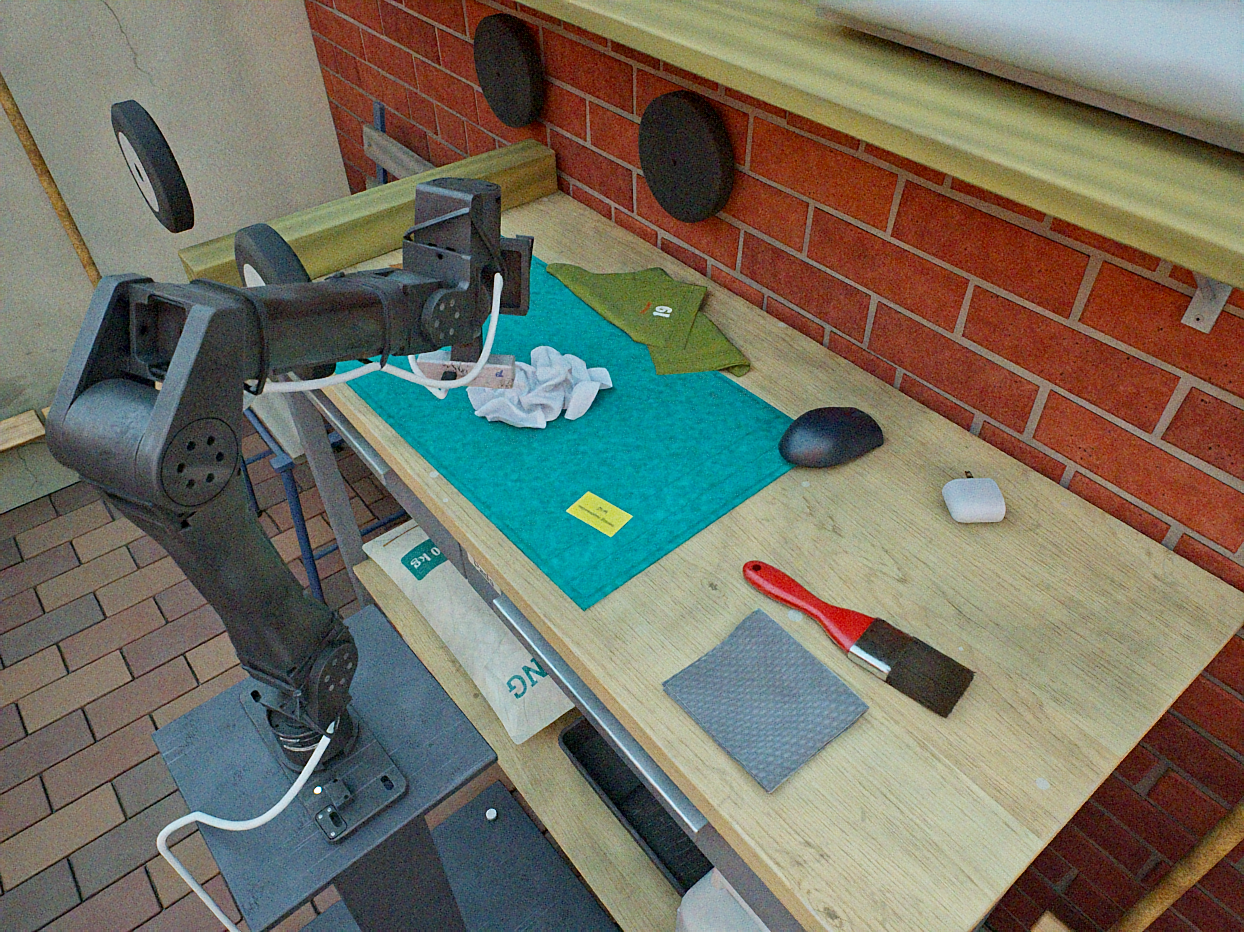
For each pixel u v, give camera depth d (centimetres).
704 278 124.2
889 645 76.2
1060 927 118.6
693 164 110.0
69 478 220.7
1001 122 58.4
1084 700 73.9
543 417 99.6
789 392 104.9
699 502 91.0
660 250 130.1
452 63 156.3
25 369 200.5
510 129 150.5
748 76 67.3
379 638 86.6
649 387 105.3
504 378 82.1
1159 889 99.3
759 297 118.8
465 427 100.2
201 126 196.6
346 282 64.2
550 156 139.7
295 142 211.6
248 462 203.1
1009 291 88.6
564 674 85.1
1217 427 78.1
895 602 81.7
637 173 128.6
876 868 64.0
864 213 98.5
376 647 85.8
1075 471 91.9
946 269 93.5
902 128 58.7
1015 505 90.7
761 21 74.8
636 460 95.8
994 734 71.7
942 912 61.7
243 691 81.2
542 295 120.6
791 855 64.7
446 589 158.2
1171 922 110.2
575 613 81.2
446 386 72.0
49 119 178.2
